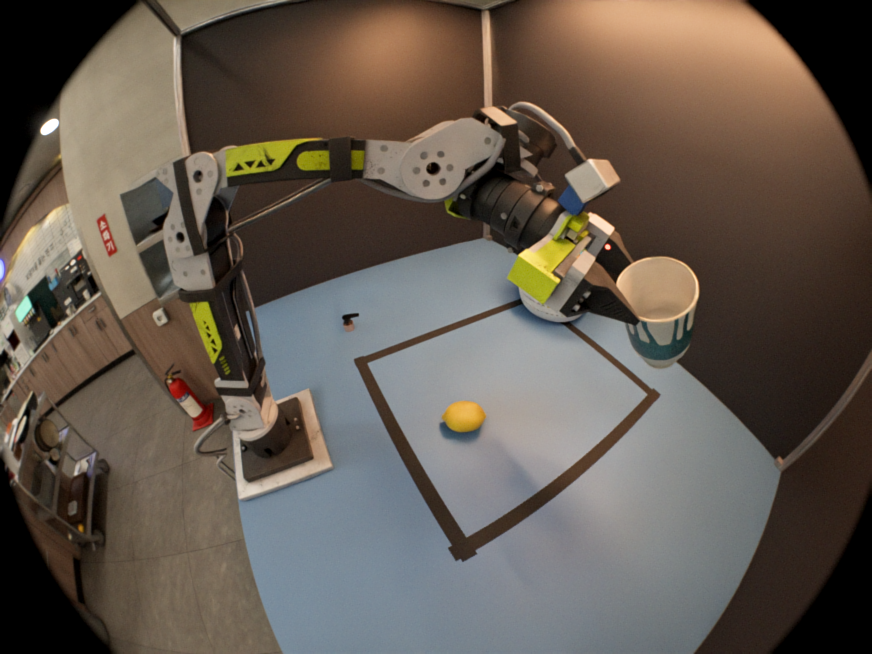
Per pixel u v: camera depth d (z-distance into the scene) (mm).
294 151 172
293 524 348
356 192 791
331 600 262
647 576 245
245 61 361
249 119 487
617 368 574
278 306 818
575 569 286
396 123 707
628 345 628
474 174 220
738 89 152
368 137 698
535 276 182
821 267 152
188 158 138
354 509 378
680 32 164
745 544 202
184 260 198
